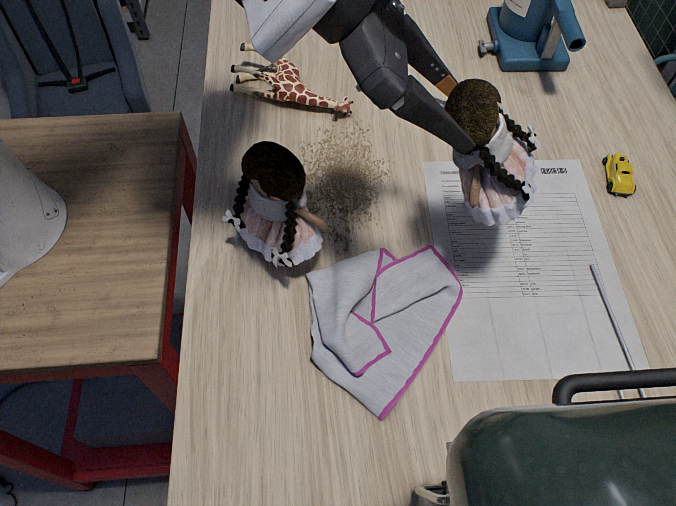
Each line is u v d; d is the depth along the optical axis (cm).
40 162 74.8
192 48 211.5
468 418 54.0
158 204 71.4
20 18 164.9
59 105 171.7
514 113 76.0
